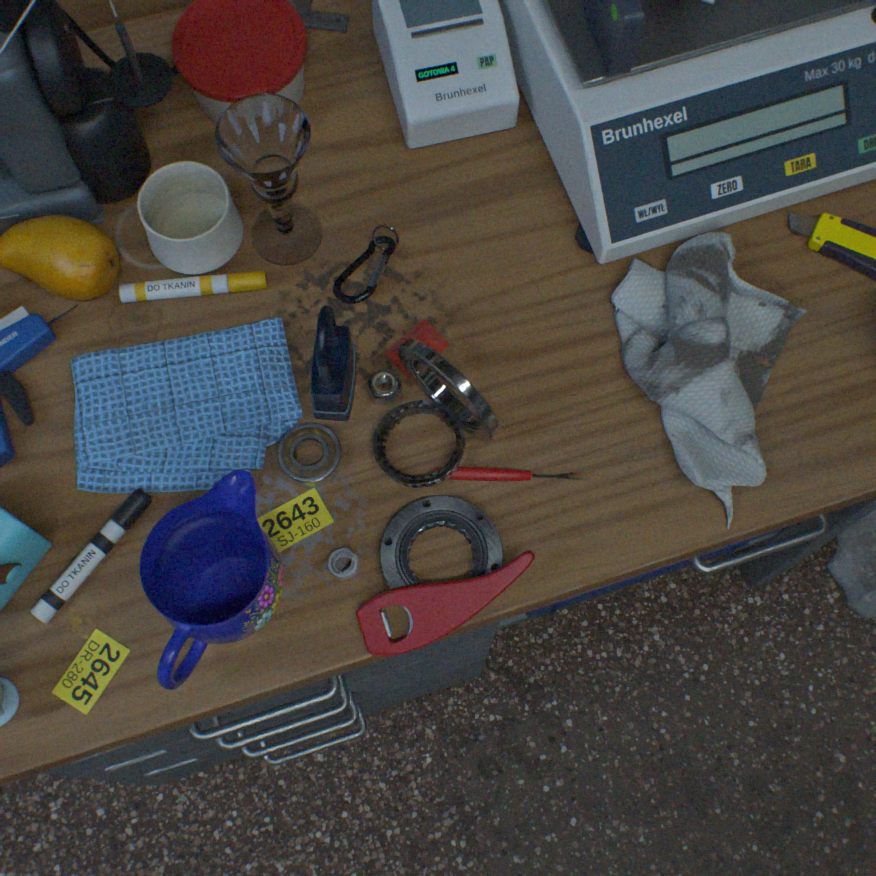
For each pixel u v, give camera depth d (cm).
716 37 93.0
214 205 100.9
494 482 93.9
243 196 103.0
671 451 95.0
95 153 93.6
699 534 92.5
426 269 100.6
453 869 156.0
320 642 89.1
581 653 166.4
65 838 156.8
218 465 92.9
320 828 157.7
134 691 87.7
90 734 86.5
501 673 165.3
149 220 97.9
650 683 165.0
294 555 91.5
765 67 94.4
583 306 99.6
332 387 90.4
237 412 93.7
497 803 159.1
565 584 91.0
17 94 84.0
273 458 94.4
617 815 158.7
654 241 98.6
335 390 90.5
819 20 96.2
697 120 94.5
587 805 159.1
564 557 91.7
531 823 158.2
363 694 131.1
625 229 96.5
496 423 88.0
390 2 100.3
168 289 97.9
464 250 101.3
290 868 155.8
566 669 165.6
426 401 94.6
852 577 170.8
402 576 89.4
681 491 93.8
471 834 157.6
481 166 104.4
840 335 98.9
